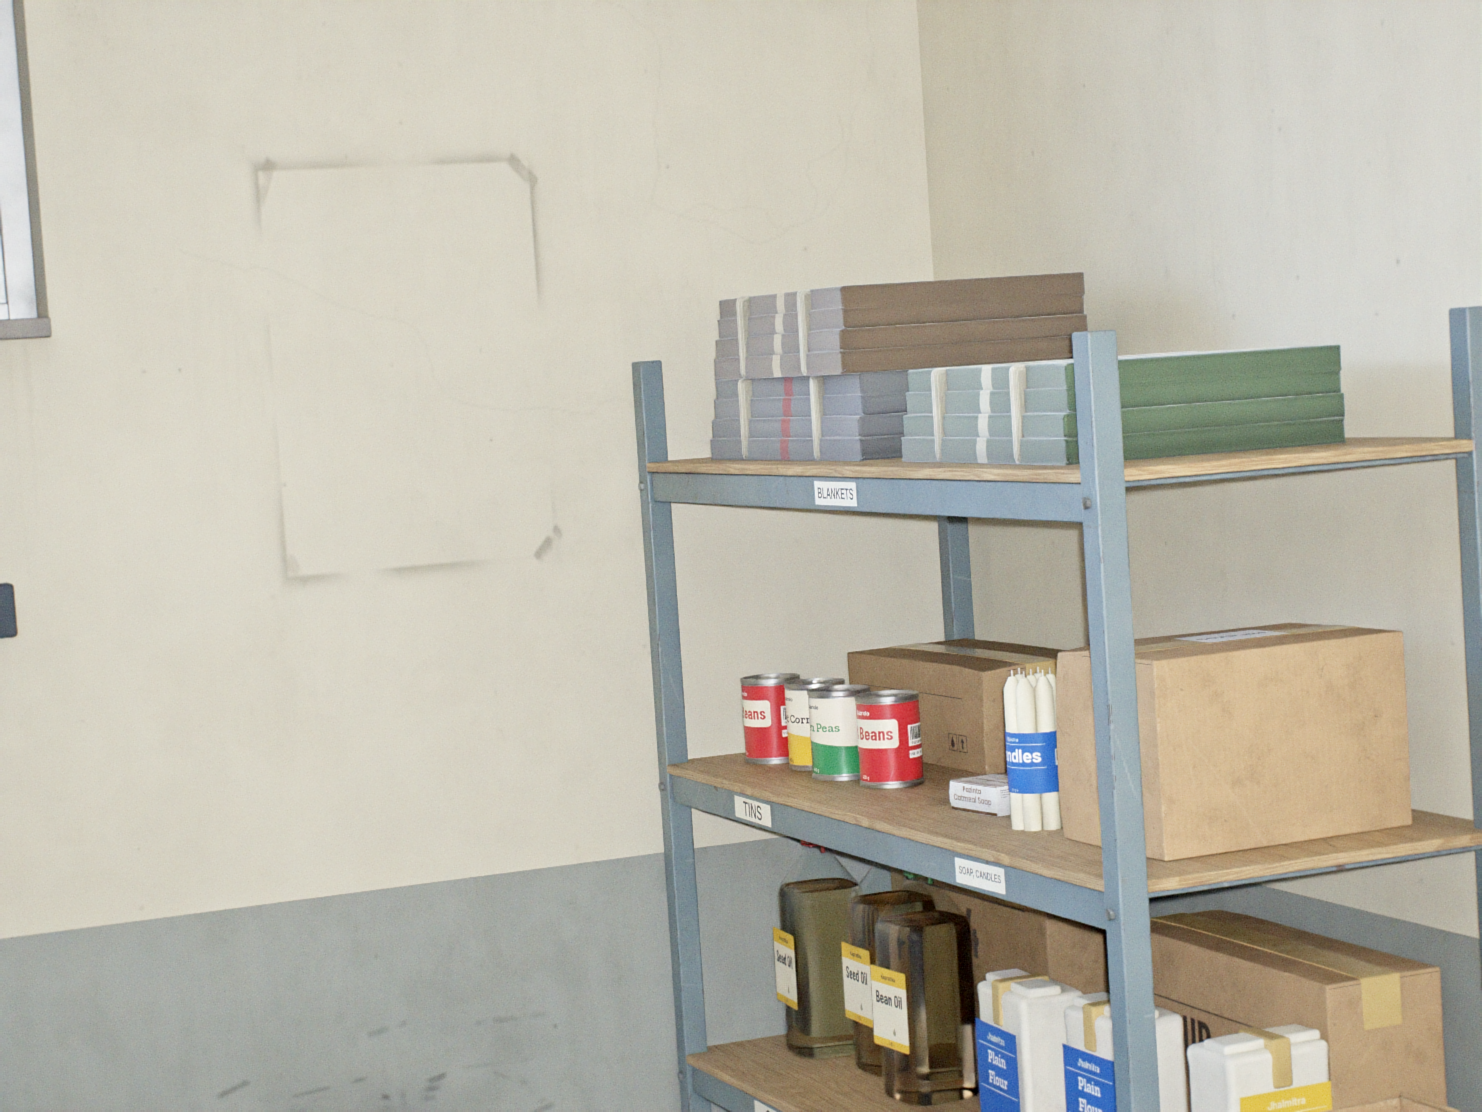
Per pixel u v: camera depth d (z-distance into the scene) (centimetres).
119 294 377.5
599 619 403.3
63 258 374.7
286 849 388.1
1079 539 388.6
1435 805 322.6
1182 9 355.3
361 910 392.0
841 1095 372.0
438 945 396.1
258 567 385.4
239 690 385.1
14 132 379.3
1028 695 322.7
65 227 374.7
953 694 373.3
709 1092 394.1
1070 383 302.6
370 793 392.1
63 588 376.2
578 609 402.1
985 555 412.9
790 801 360.2
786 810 362.9
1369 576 330.2
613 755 404.7
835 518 415.9
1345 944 329.6
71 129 374.5
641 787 406.4
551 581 400.5
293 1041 389.2
